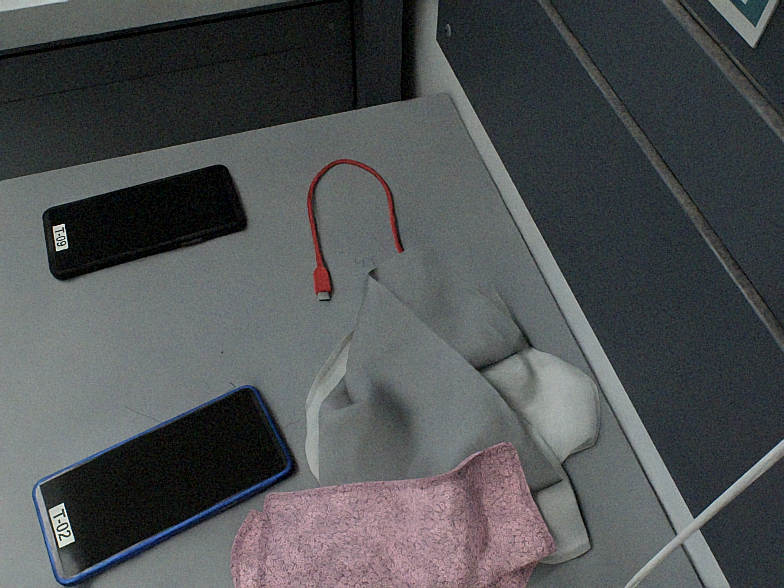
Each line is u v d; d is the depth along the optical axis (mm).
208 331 510
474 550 403
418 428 450
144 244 543
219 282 534
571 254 446
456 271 543
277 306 523
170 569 418
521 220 568
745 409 311
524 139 474
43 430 466
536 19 414
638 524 437
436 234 563
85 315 516
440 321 502
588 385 478
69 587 412
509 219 573
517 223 578
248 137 621
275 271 541
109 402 478
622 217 374
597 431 465
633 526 436
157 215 559
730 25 263
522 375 470
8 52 644
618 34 336
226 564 420
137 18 594
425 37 697
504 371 467
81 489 436
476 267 545
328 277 531
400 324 494
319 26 722
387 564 401
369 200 582
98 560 412
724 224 295
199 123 774
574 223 431
